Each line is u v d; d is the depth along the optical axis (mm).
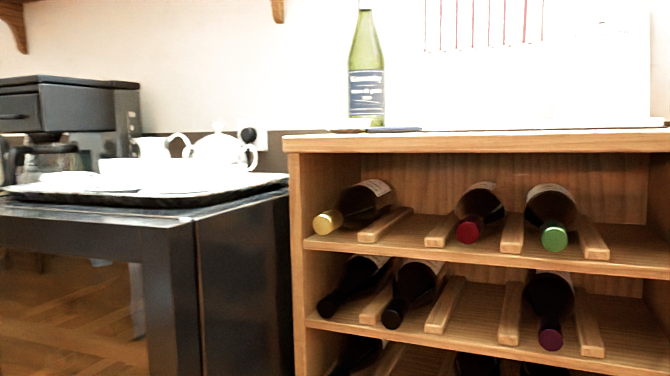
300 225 793
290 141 768
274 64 1146
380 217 918
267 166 1187
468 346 711
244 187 752
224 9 1181
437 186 998
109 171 790
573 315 776
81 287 988
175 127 1284
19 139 1535
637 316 794
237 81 1192
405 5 1009
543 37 915
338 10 1067
